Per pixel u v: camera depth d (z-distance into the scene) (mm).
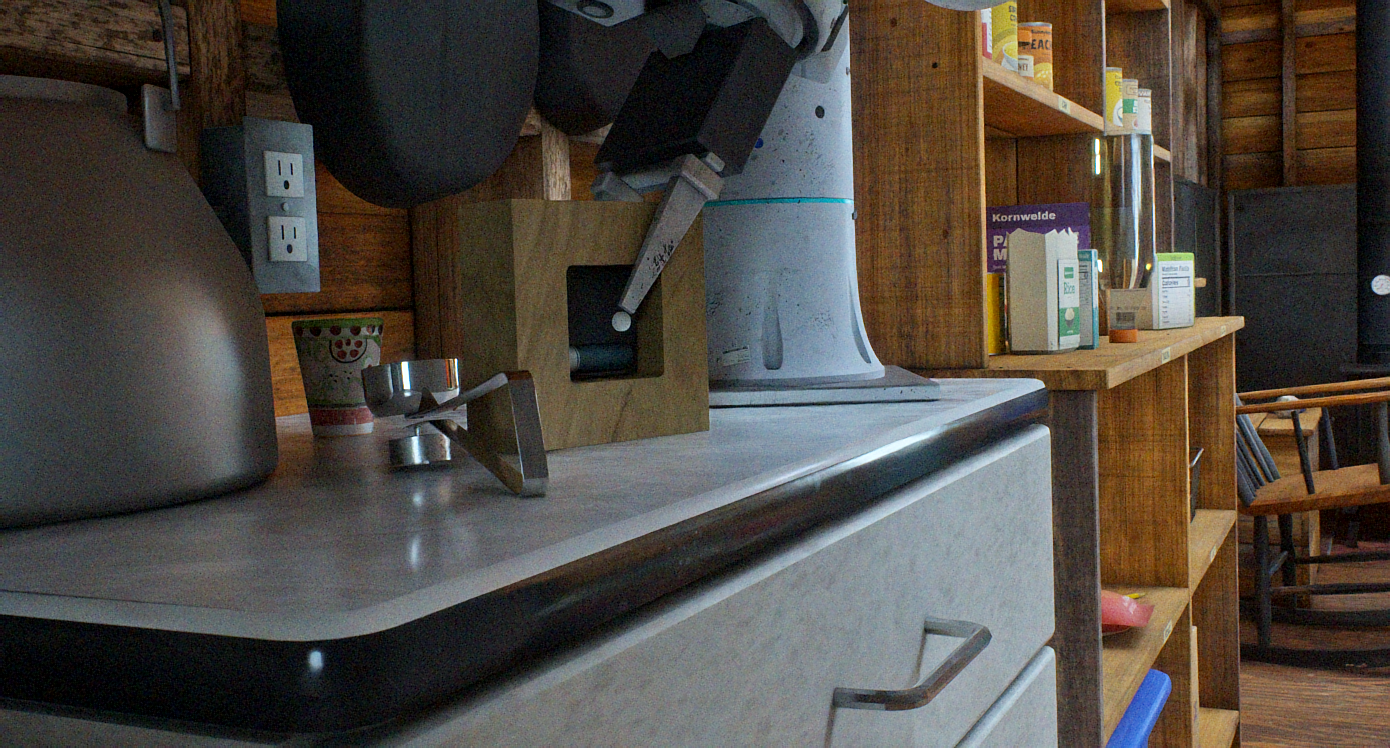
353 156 989
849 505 648
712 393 886
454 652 372
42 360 498
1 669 382
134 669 361
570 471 602
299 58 948
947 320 1495
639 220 716
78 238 516
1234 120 6067
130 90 906
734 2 771
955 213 1485
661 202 722
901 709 625
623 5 745
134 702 362
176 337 536
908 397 886
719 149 723
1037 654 1036
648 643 474
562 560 426
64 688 372
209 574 403
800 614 598
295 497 551
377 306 1275
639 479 570
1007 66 1704
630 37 1284
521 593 402
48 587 392
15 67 817
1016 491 951
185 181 584
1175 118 5275
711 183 726
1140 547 2147
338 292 1228
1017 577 952
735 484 550
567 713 427
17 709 382
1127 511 2151
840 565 642
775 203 921
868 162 1521
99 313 512
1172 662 2137
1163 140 2803
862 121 1522
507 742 398
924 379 925
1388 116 4847
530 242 672
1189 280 2348
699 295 744
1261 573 3499
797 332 922
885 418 787
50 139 529
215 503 543
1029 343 1703
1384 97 4846
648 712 474
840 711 641
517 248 667
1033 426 1036
